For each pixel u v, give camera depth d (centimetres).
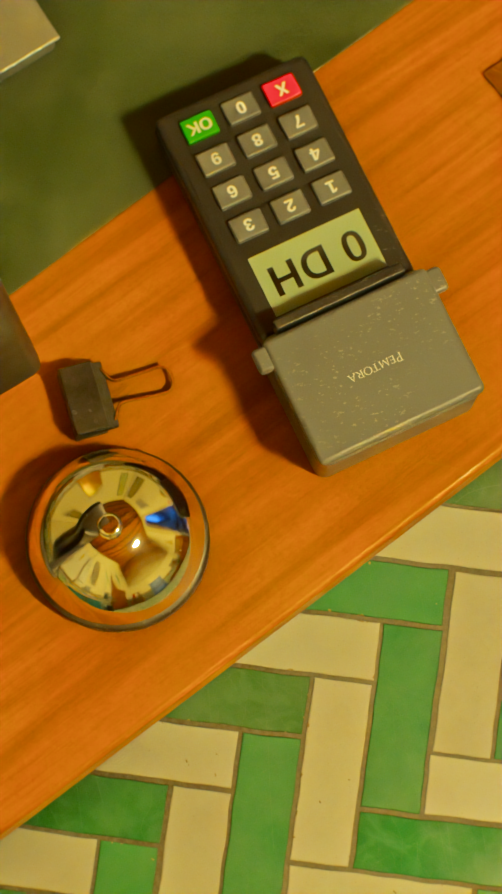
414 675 179.9
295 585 104.6
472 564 181.1
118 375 105.9
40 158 107.2
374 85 107.7
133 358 106.0
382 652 180.2
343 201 103.6
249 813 178.6
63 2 108.3
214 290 106.4
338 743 179.3
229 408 105.7
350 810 178.6
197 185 103.7
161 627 104.4
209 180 103.7
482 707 179.5
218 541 104.9
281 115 104.1
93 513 100.0
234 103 103.9
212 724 179.5
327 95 107.7
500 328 106.1
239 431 105.5
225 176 103.8
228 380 105.9
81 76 107.8
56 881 178.0
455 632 180.3
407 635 180.3
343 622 180.5
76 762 103.6
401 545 181.3
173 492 101.5
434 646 180.2
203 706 179.7
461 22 108.1
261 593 104.5
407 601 180.7
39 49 106.4
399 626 180.4
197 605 104.5
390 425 100.6
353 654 180.2
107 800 178.8
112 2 108.2
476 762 179.0
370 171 107.1
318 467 102.8
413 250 106.6
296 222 103.5
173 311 106.3
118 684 104.0
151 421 105.6
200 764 179.1
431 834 178.3
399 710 179.6
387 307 101.3
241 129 104.0
